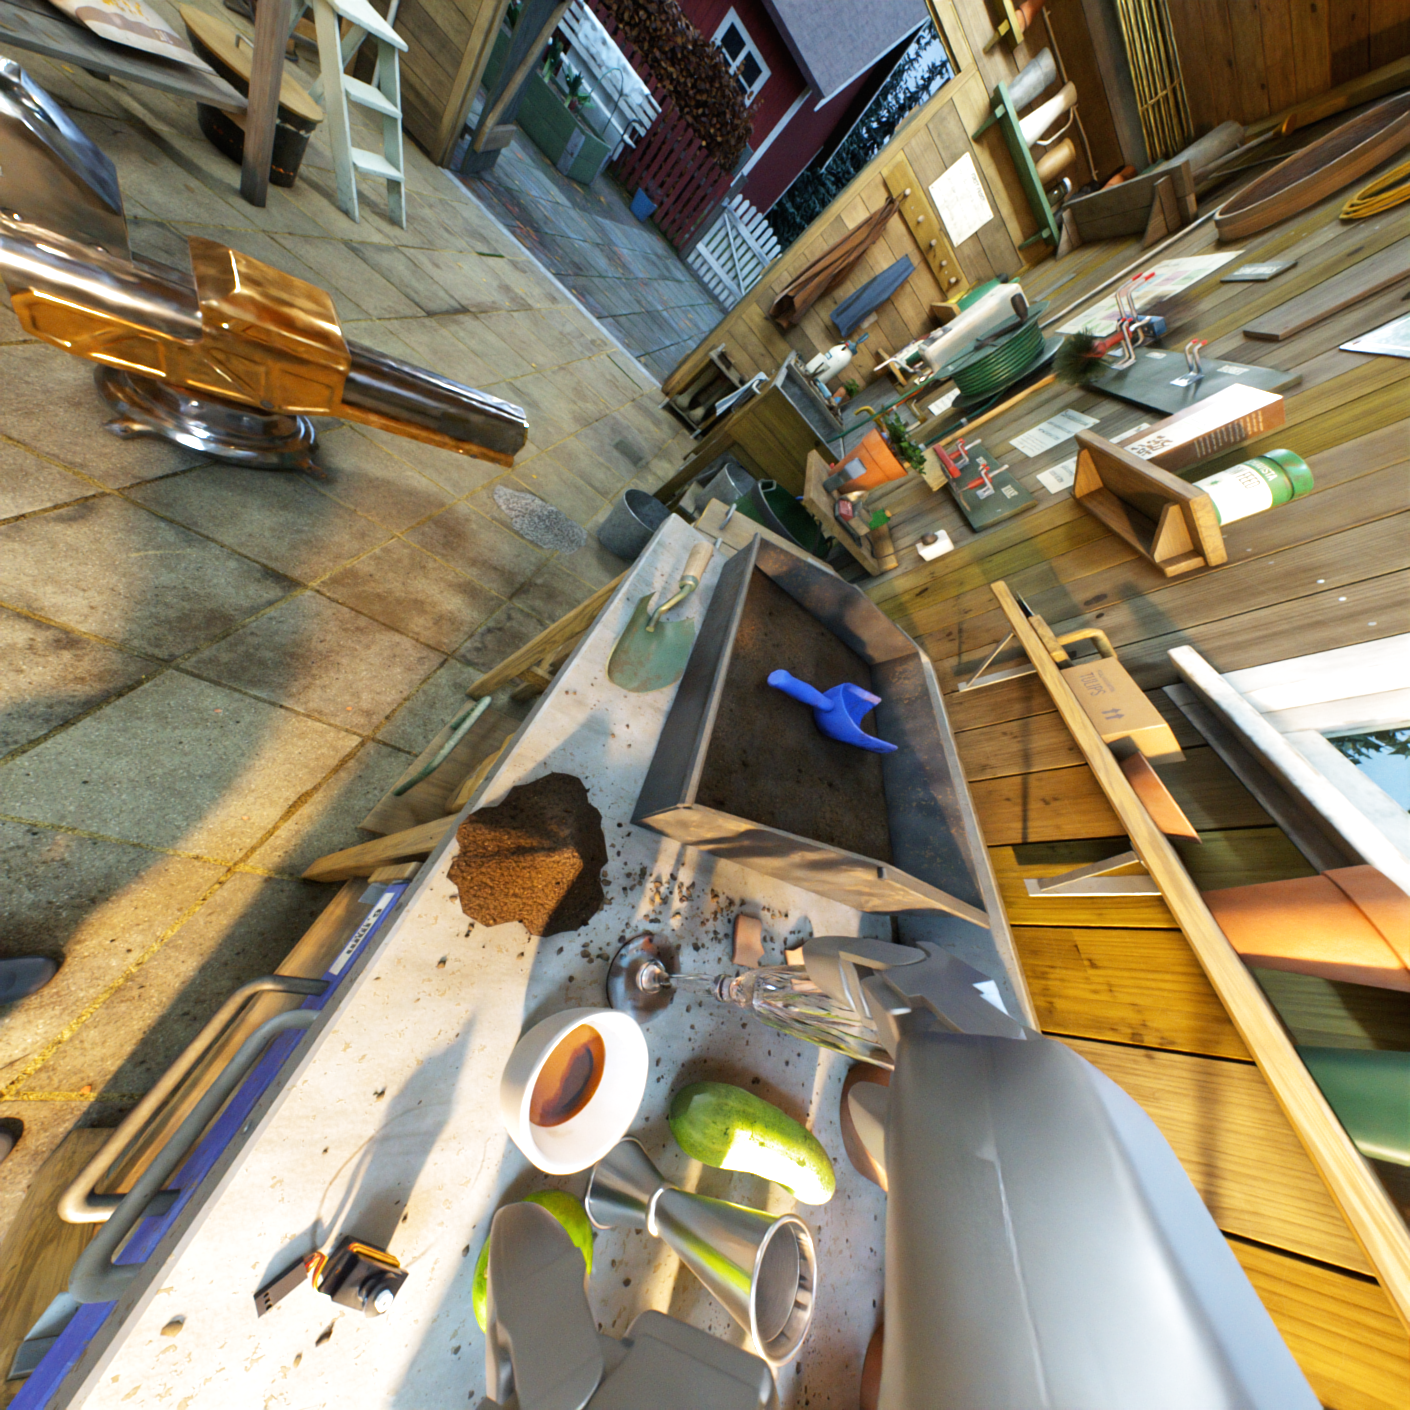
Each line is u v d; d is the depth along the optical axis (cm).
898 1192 6.0
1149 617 70.1
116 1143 26.1
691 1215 22.0
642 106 513.4
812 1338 29.7
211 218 137.3
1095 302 165.7
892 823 63.1
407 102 237.5
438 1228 21.0
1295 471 59.3
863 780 63.5
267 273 88.8
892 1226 5.8
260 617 98.8
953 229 247.3
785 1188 30.8
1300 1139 25.7
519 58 243.0
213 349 90.3
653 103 511.4
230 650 92.4
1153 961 45.3
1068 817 58.7
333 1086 20.8
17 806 66.9
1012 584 94.1
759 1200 31.5
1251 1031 29.0
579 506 198.0
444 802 97.3
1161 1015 42.6
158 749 79.2
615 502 219.9
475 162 274.8
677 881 39.2
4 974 58.8
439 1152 22.1
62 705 74.2
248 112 133.7
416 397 112.3
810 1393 28.2
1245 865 45.7
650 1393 6.0
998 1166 5.9
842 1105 39.8
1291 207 120.3
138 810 74.6
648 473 258.7
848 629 82.7
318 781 92.3
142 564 89.2
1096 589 79.9
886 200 235.0
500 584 148.1
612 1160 26.1
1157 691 62.1
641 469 255.5
